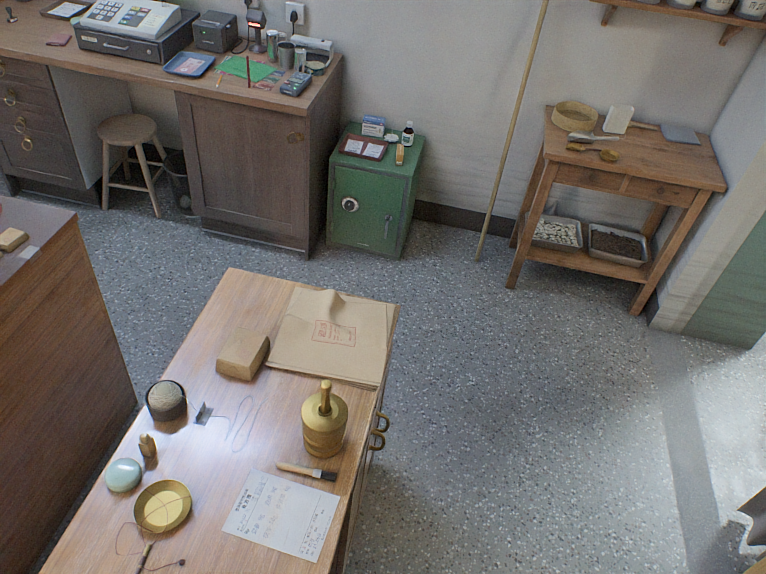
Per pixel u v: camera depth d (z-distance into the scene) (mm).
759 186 2385
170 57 2648
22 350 1642
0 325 1537
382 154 2874
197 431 1371
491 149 3071
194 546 1186
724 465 2462
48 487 1915
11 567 1817
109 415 2202
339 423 1275
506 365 2736
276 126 2612
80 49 2648
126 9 2631
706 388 2753
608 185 2594
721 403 2698
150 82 2543
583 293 3147
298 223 2957
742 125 2471
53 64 2587
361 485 1857
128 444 1331
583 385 2695
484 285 3117
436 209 3399
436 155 3163
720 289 2758
